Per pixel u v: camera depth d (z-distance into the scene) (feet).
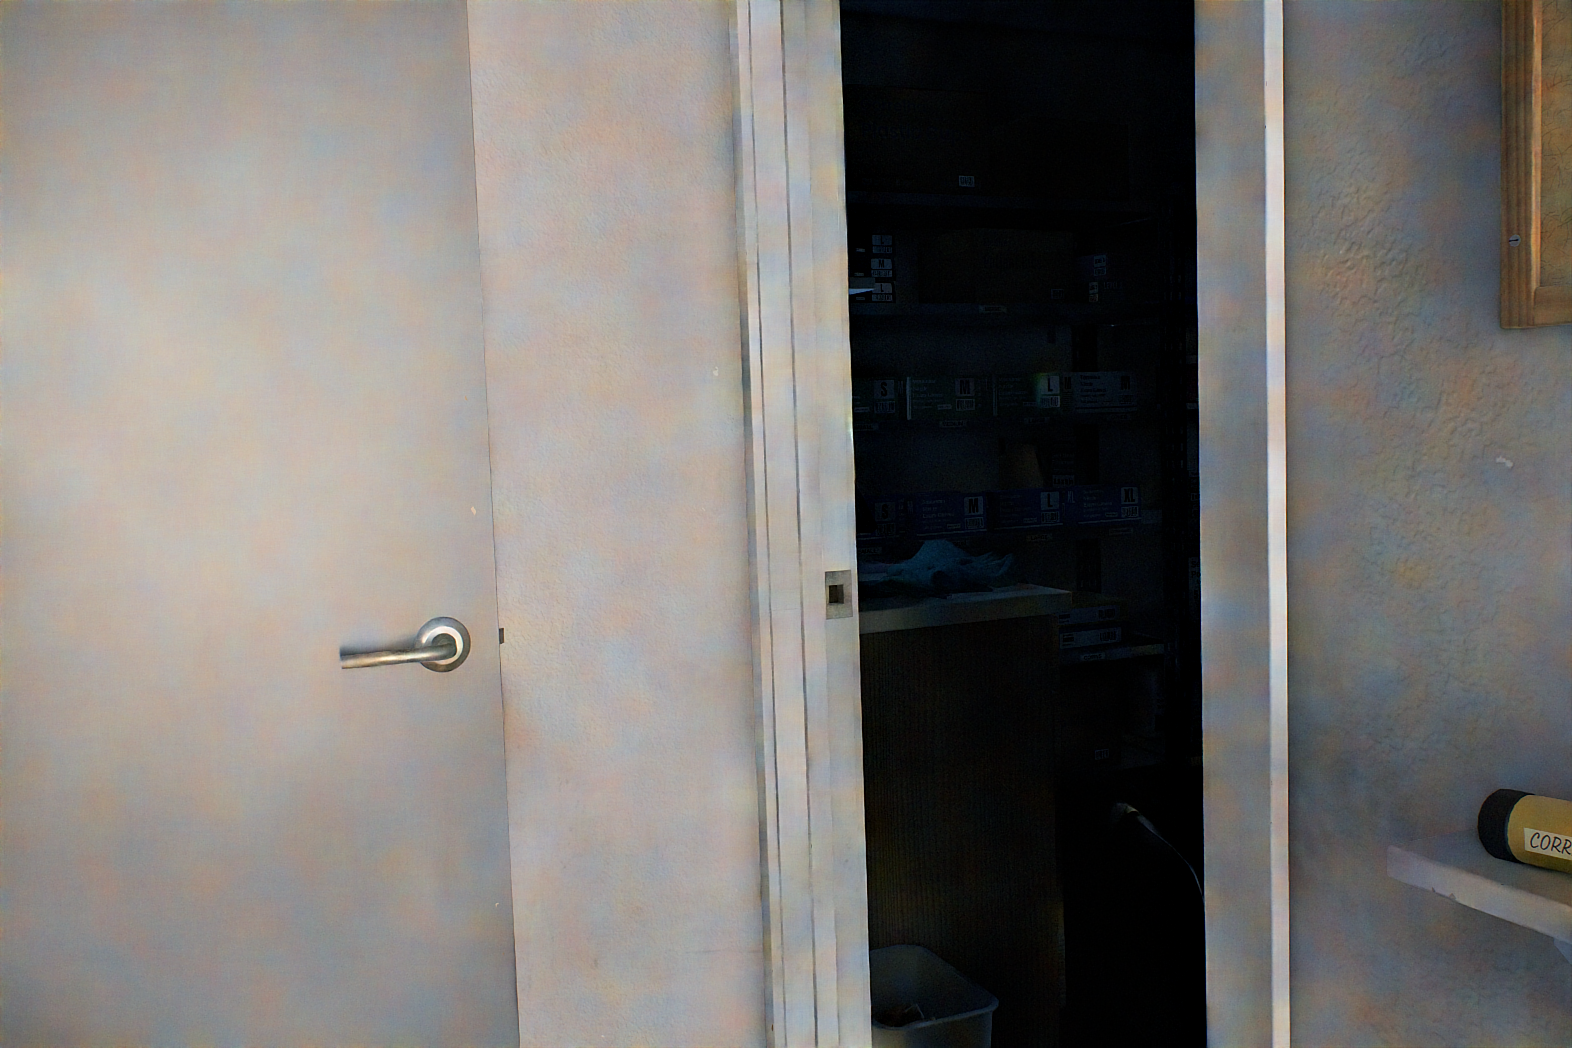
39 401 4.699
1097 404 13.493
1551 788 2.663
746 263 6.107
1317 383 3.148
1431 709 2.912
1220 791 3.454
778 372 6.171
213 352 4.909
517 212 5.795
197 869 4.983
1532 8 2.538
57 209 4.688
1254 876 3.360
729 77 6.138
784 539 6.228
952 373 14.312
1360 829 3.113
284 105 4.957
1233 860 3.425
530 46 5.778
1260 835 3.331
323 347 5.057
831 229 6.236
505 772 5.417
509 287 5.799
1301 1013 3.319
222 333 4.917
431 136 5.169
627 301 6.008
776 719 6.262
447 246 5.215
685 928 6.282
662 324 6.077
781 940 6.358
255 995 5.088
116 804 4.864
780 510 6.212
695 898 6.293
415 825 5.288
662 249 6.058
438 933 5.346
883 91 12.423
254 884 5.065
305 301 5.023
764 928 6.402
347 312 5.083
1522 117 2.570
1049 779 8.190
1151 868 8.294
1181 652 13.871
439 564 5.269
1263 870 3.329
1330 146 3.070
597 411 5.981
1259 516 3.267
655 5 5.984
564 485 5.941
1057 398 13.255
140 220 4.792
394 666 5.223
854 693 6.441
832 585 6.400
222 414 4.932
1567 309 2.510
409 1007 5.317
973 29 14.184
